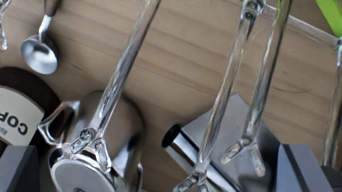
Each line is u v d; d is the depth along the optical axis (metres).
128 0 0.588
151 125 0.697
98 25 0.623
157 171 0.750
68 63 0.676
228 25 0.567
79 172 0.635
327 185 0.138
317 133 0.618
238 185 0.694
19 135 0.666
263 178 0.679
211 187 0.683
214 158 0.678
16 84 0.693
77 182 0.641
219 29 0.573
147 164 0.747
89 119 0.648
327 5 0.491
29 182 0.150
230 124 0.644
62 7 0.623
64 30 0.644
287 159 0.151
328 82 0.571
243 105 0.625
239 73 0.601
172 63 0.622
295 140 0.635
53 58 0.668
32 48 0.668
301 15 0.533
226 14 0.559
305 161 0.149
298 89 0.589
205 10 0.564
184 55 0.610
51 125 0.706
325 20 0.528
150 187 0.777
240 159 0.670
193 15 0.573
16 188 0.137
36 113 0.688
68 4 0.618
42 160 0.700
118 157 0.638
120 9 0.599
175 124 0.680
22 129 0.671
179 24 0.586
